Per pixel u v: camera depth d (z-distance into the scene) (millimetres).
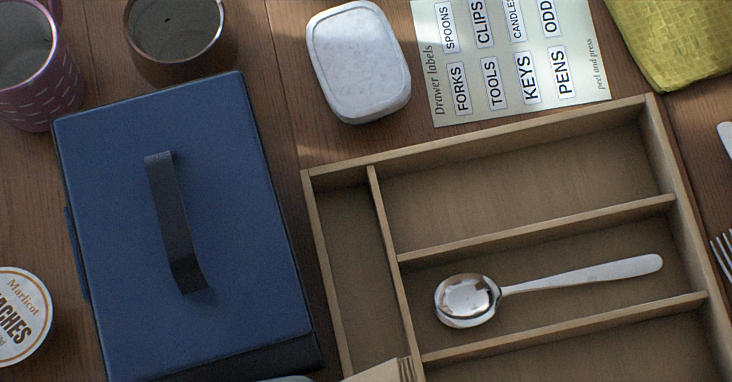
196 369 750
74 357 897
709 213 922
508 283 902
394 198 927
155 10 945
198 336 754
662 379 875
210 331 755
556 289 900
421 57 971
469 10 984
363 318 896
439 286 880
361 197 928
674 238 909
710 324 868
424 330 892
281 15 988
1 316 863
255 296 761
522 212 920
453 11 984
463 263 908
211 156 794
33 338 857
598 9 983
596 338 887
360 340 890
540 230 875
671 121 950
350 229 919
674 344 884
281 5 991
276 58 976
